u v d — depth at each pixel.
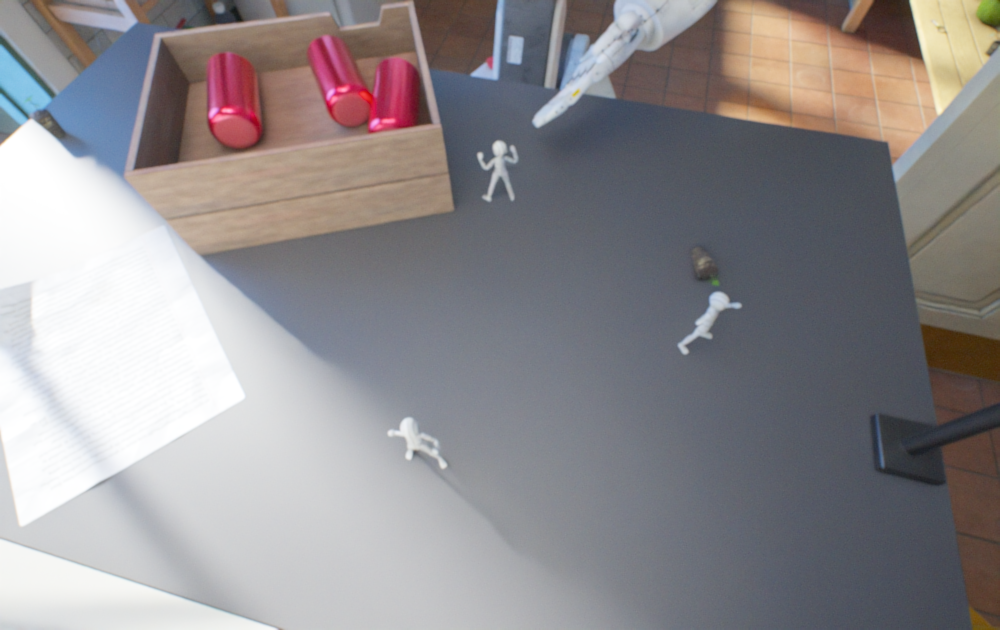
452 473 0.499
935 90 1.468
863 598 0.444
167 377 0.552
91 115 0.770
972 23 1.626
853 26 2.084
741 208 0.669
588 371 0.553
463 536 0.471
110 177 0.704
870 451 0.508
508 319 0.587
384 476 0.498
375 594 0.447
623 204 0.674
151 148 0.562
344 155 0.550
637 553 0.463
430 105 0.565
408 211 0.649
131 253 0.637
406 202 0.634
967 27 1.615
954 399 1.304
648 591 0.447
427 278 0.616
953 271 1.040
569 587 0.449
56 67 1.392
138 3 1.265
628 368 0.555
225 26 0.645
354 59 0.653
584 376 0.550
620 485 0.493
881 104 1.882
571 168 0.708
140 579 0.454
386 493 0.490
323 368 0.557
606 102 0.778
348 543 0.468
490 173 0.704
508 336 0.576
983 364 1.260
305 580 0.453
